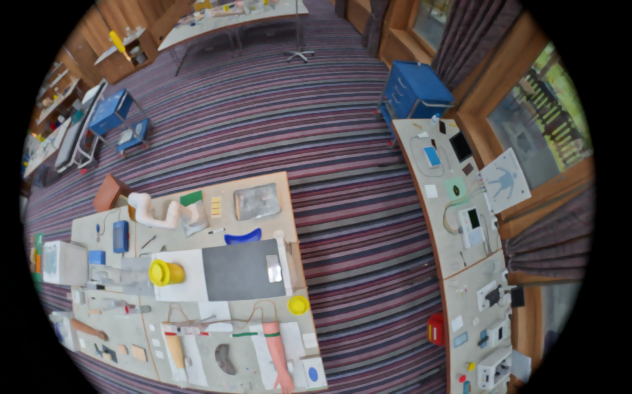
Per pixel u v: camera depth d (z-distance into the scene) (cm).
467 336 97.5
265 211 133.4
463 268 117.6
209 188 138.9
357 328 170.0
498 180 120.1
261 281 76.0
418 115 176.3
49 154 166.8
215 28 233.3
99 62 239.7
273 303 113.2
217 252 79.5
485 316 102.1
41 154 170.7
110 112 157.0
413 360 152.2
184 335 102.3
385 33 249.6
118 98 165.0
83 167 223.9
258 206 134.5
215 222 130.8
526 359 54.6
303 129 243.5
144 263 93.8
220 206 134.4
